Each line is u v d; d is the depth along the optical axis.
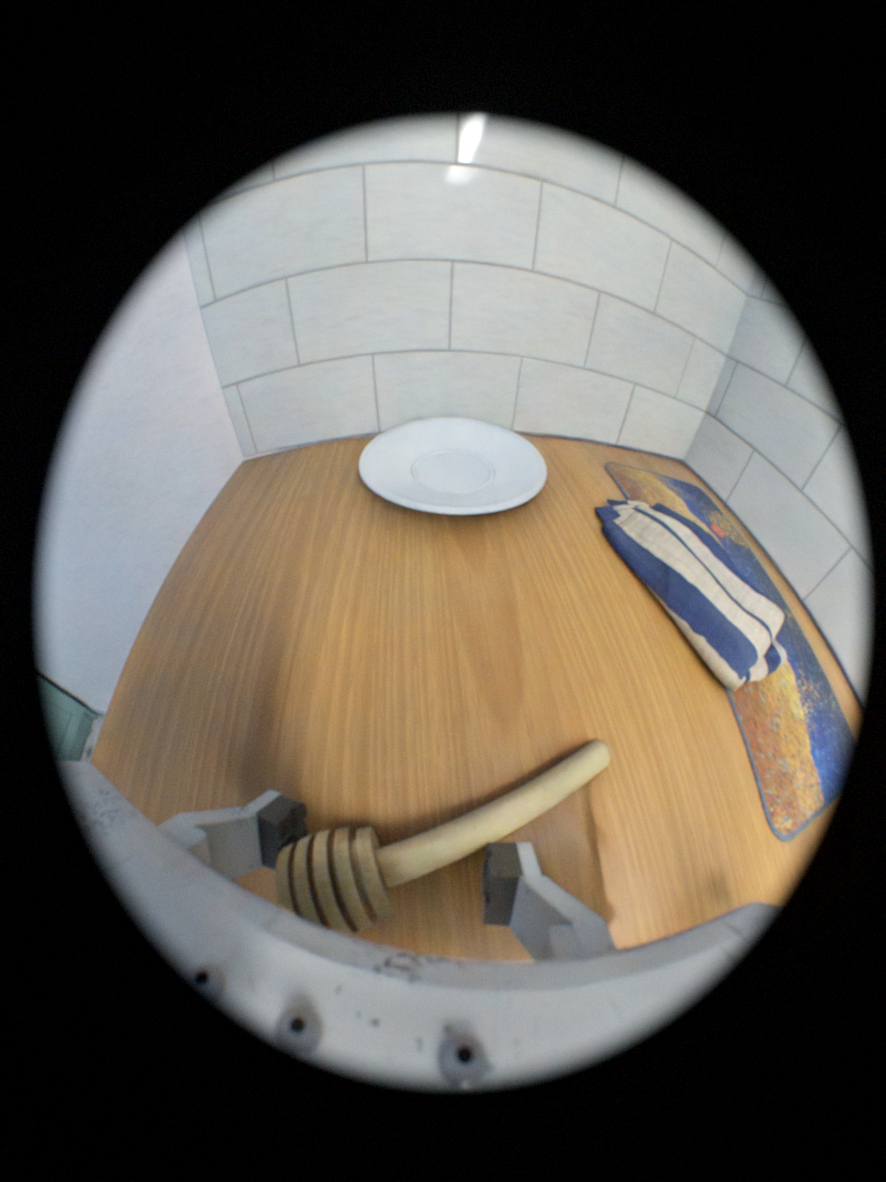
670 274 0.153
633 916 0.065
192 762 0.087
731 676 0.107
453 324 0.203
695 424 0.274
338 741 0.103
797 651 0.131
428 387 0.243
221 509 0.196
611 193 0.111
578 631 0.139
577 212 0.128
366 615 0.140
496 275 0.173
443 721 0.111
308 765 0.096
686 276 0.150
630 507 0.202
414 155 0.096
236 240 0.110
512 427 0.284
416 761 0.101
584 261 0.160
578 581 0.160
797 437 0.145
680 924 0.059
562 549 0.175
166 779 0.080
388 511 0.190
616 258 0.153
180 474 0.243
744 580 0.142
